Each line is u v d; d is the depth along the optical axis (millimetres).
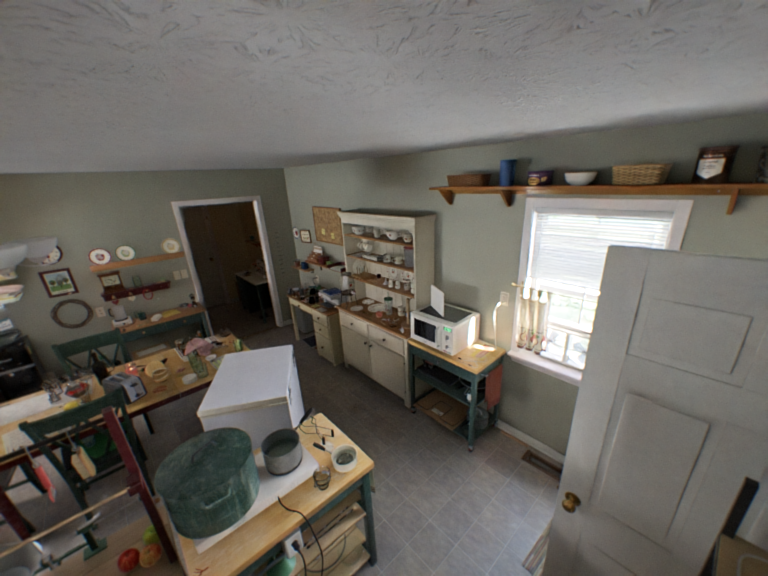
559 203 2120
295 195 4749
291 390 2399
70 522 2357
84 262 3555
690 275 906
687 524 1086
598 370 1162
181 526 1268
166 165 2993
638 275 995
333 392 3657
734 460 947
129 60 509
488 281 2702
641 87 846
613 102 1027
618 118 1379
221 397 2160
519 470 2598
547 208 2198
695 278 900
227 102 798
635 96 953
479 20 430
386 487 2509
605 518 1301
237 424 2135
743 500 847
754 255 1555
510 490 2439
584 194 2011
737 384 902
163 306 4163
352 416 3274
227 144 1637
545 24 451
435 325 2691
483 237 2623
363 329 3549
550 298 2263
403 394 3322
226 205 6090
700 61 650
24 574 1043
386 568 1990
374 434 3032
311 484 1599
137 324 3782
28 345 3247
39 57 481
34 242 2003
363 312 3582
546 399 2604
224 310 6189
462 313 2792
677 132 1634
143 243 3870
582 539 1418
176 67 548
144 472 2480
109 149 1613
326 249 4517
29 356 3174
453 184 2473
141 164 2721
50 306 3455
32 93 653
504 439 2905
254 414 2140
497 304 2699
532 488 2446
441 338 2682
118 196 3619
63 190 3320
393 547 2101
